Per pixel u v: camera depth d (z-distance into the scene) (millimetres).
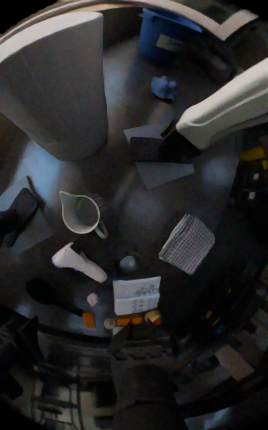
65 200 165
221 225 1649
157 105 262
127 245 321
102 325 357
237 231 1873
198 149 154
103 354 341
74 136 148
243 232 1981
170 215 344
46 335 263
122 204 295
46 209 235
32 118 69
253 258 2608
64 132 125
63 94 64
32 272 242
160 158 273
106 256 308
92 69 57
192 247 309
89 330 345
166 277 391
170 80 246
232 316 1303
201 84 280
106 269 315
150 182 291
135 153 255
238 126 75
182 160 295
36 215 217
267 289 1447
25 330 100
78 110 102
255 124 59
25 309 239
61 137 133
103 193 275
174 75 243
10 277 212
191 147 166
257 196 1175
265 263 3467
